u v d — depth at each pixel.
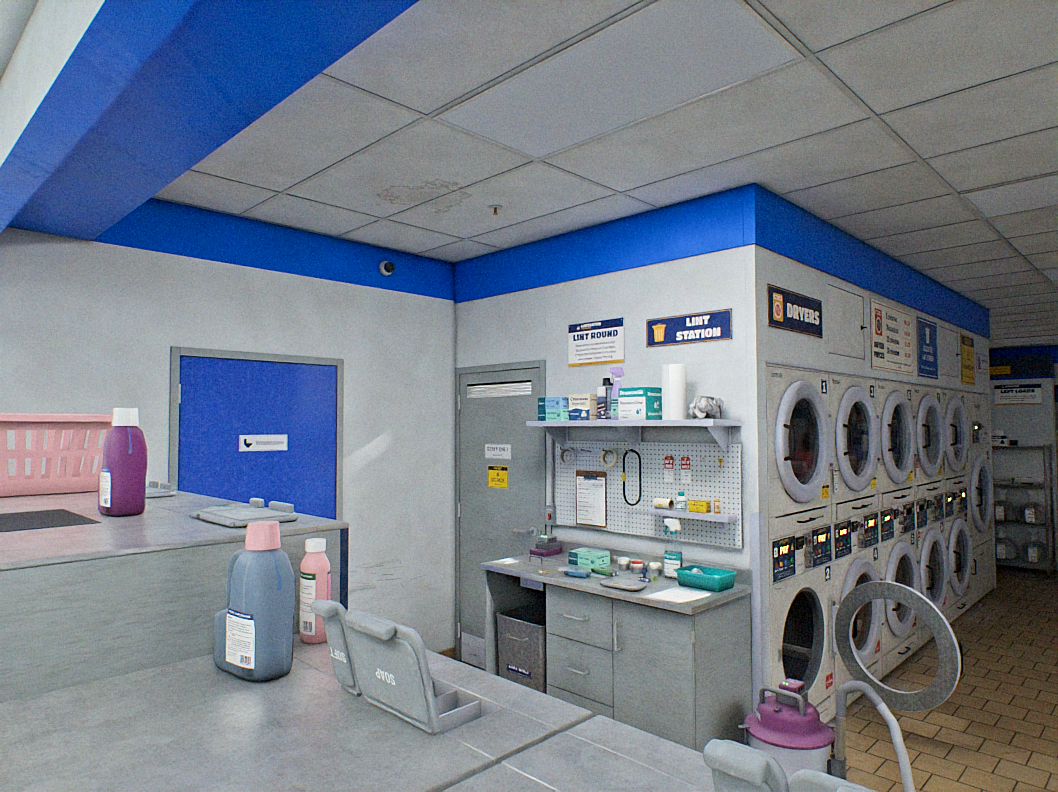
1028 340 9.619
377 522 4.418
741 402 3.355
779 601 3.410
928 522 5.313
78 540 1.255
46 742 0.905
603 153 2.966
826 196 3.534
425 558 4.682
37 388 3.142
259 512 1.516
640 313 3.793
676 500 3.490
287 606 1.145
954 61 2.222
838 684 3.923
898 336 4.894
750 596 3.297
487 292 4.680
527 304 4.420
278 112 2.569
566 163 3.078
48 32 1.359
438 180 3.286
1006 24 2.017
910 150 2.933
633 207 3.703
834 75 2.301
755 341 3.312
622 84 2.353
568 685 3.380
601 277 3.995
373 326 4.440
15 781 0.805
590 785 0.793
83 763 0.848
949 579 5.545
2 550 1.156
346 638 1.030
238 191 3.432
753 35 2.059
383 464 4.463
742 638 3.213
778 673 3.379
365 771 0.826
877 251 4.600
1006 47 2.140
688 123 2.673
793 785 0.540
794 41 2.096
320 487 4.138
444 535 4.805
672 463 3.583
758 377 3.318
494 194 3.488
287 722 0.963
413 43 2.108
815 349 3.828
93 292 3.314
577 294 4.122
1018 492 7.984
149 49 1.199
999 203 3.636
